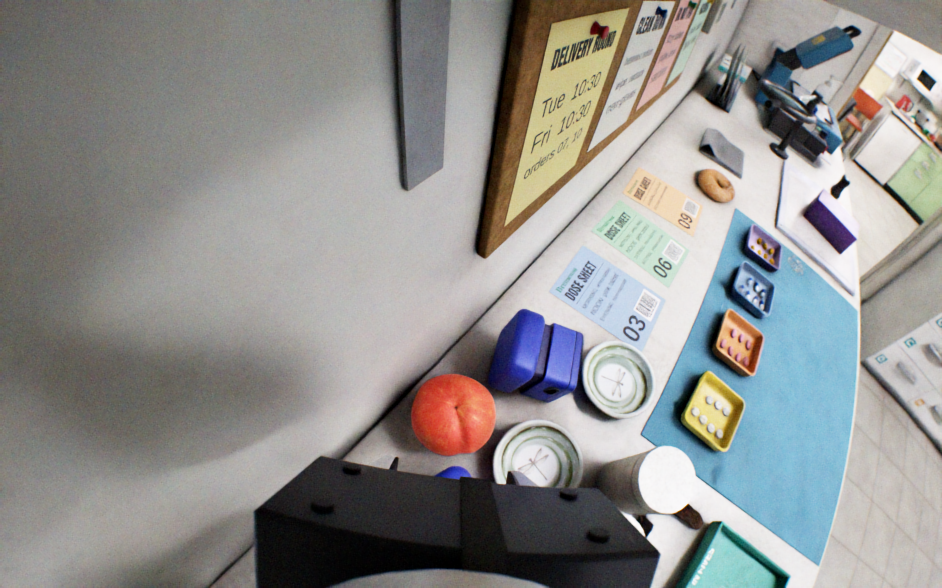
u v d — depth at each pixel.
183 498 0.163
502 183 0.238
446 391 0.335
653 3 0.240
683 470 0.280
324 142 0.121
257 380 0.170
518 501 0.101
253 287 0.134
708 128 0.780
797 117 0.505
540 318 0.375
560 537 0.079
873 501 1.049
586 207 0.581
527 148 0.233
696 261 0.543
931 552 0.807
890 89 2.353
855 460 1.177
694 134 0.766
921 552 0.828
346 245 0.169
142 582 0.160
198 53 0.067
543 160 0.270
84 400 0.085
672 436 0.391
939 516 0.913
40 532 0.076
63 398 0.077
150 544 0.153
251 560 0.288
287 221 0.130
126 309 0.088
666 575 0.306
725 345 0.453
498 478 0.341
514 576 0.069
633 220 0.575
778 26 1.008
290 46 0.086
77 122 0.051
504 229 0.299
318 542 0.068
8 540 0.060
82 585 0.106
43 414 0.071
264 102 0.092
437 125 0.159
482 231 0.283
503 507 0.095
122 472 0.114
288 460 0.258
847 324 0.504
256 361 0.161
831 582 0.873
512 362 0.346
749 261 0.555
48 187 0.052
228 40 0.071
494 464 0.348
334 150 0.127
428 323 0.328
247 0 0.067
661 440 0.388
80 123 0.052
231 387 0.155
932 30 0.073
